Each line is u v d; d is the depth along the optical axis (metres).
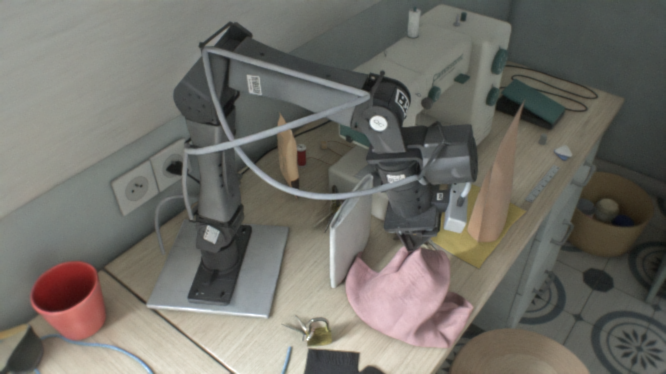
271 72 0.688
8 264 0.886
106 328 0.929
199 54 0.950
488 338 1.230
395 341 0.905
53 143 0.811
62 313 0.838
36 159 0.807
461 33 1.111
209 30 0.918
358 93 0.657
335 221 0.909
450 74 1.074
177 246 1.058
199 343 0.907
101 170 0.961
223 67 0.690
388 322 0.901
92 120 0.847
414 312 0.892
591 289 1.915
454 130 0.703
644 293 1.897
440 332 0.910
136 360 0.880
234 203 0.902
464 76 1.100
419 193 0.756
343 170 1.122
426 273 0.875
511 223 1.104
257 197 1.175
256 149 1.289
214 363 0.878
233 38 0.741
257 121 1.250
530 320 1.822
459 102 1.196
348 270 1.002
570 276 1.960
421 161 0.714
